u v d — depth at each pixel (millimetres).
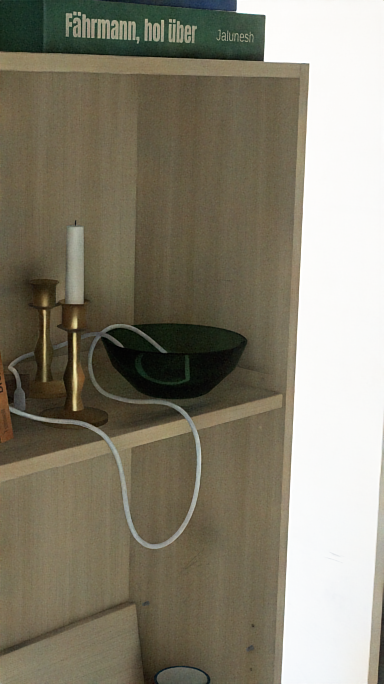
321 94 2545
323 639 2739
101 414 1458
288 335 1591
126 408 1518
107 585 1833
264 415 1637
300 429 2700
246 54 1497
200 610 1768
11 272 1610
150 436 1443
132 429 1431
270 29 2607
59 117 1625
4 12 1285
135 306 1777
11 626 1709
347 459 2629
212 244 1660
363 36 2461
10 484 1667
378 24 2435
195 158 1661
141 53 1362
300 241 1577
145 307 1763
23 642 1728
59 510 1739
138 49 1357
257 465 1657
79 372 1443
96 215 1699
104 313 1740
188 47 1417
